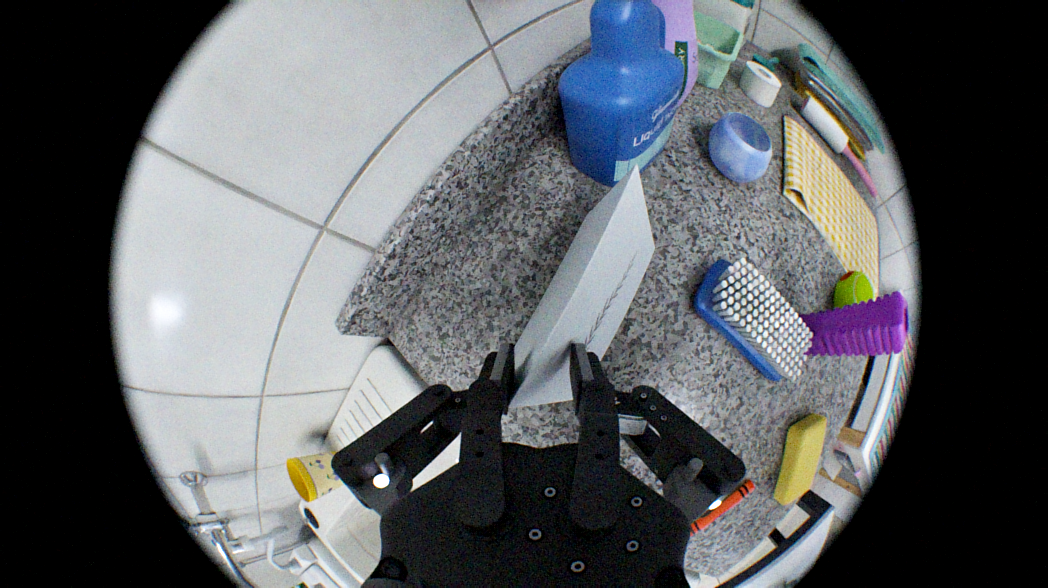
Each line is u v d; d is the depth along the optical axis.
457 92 0.161
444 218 0.225
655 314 0.194
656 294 0.197
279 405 0.182
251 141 0.068
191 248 0.058
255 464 0.159
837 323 0.078
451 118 0.177
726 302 0.144
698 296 0.171
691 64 0.142
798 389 0.128
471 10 0.105
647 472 0.167
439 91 0.149
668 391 0.179
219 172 0.058
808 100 0.106
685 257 0.194
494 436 0.068
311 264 0.156
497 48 0.149
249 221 0.094
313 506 0.269
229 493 0.102
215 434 0.095
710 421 0.160
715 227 0.188
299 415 0.217
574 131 0.180
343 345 0.236
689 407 0.170
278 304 0.144
